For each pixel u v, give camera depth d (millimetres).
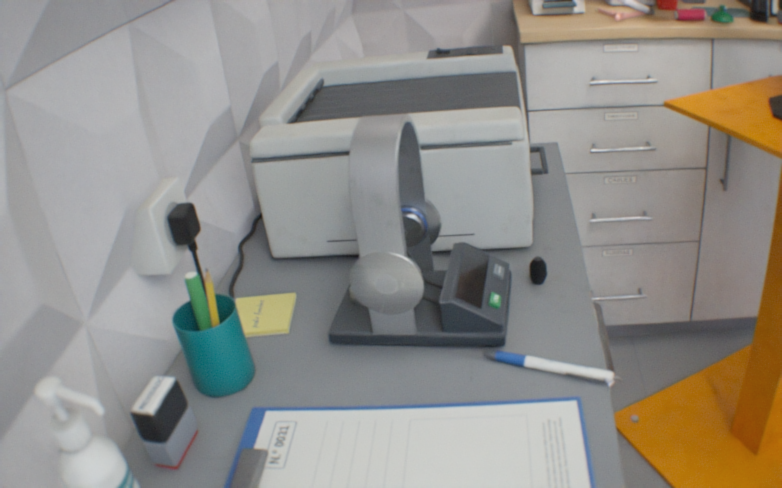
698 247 1632
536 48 1442
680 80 1429
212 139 921
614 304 1747
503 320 694
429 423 615
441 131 795
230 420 653
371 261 671
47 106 569
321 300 823
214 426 647
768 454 1377
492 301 703
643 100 1466
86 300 642
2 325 472
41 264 548
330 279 863
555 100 1496
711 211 1578
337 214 864
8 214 488
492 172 809
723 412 1526
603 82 1421
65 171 598
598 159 1553
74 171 607
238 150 1061
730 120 1059
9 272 485
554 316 737
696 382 1635
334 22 1709
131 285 730
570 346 689
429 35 1904
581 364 662
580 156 1555
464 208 838
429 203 769
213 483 580
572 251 849
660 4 1510
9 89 528
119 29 715
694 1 1568
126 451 624
